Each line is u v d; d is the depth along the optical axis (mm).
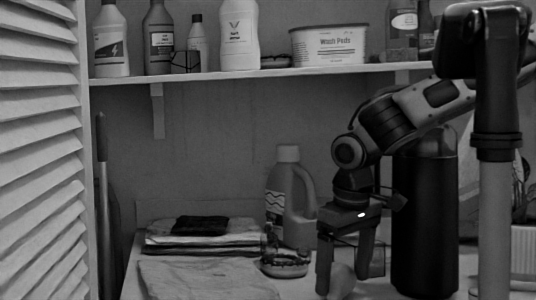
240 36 1493
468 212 1602
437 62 726
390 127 978
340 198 1090
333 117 1686
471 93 905
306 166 1714
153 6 1640
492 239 666
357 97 1667
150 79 1508
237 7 1488
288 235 1506
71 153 890
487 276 672
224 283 1249
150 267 1367
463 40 691
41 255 721
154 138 1773
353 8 1650
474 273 1239
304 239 1471
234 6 1492
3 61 636
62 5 857
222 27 1528
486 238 671
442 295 1099
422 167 1091
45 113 736
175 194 1811
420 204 1097
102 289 1825
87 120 925
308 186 1471
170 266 1395
